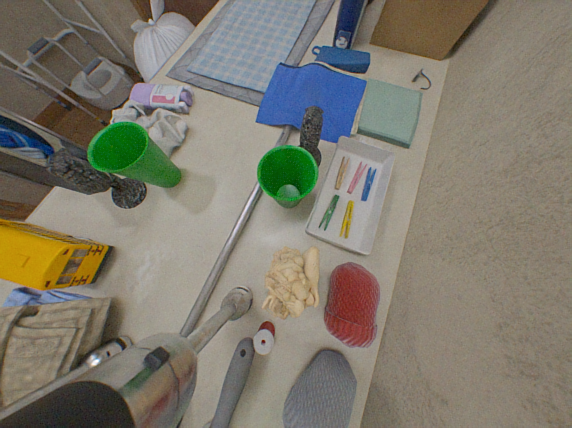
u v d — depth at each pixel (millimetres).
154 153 249
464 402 140
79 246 236
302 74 371
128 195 312
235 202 318
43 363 197
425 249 247
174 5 984
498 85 241
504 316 138
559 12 197
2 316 206
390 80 401
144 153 228
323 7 466
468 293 170
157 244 297
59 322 213
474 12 334
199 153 347
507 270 148
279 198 210
